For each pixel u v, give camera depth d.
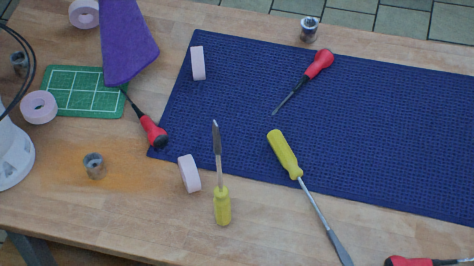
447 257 1.202
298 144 1.340
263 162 1.318
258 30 1.519
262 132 1.358
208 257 1.212
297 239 1.227
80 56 1.488
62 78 1.449
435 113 1.374
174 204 1.274
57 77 1.451
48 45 1.508
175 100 1.409
